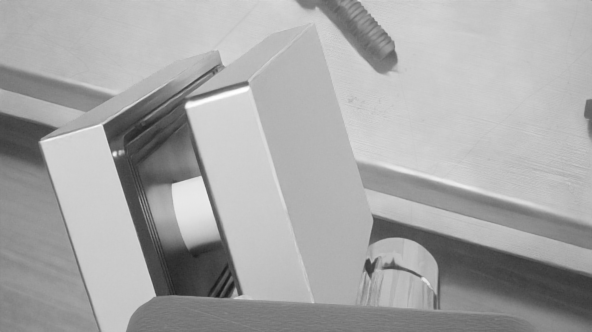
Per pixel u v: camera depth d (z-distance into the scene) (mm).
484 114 452
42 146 188
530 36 450
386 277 256
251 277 188
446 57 455
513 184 449
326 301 198
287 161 198
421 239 455
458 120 453
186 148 227
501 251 421
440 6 456
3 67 478
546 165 448
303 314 119
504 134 450
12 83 462
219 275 228
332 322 118
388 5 459
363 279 255
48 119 446
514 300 449
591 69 447
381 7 459
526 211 445
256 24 466
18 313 477
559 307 447
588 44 447
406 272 261
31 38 479
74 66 476
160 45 471
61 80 475
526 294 448
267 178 186
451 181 452
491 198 448
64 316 474
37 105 447
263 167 186
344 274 223
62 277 475
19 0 480
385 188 434
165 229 200
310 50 262
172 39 470
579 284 446
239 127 185
